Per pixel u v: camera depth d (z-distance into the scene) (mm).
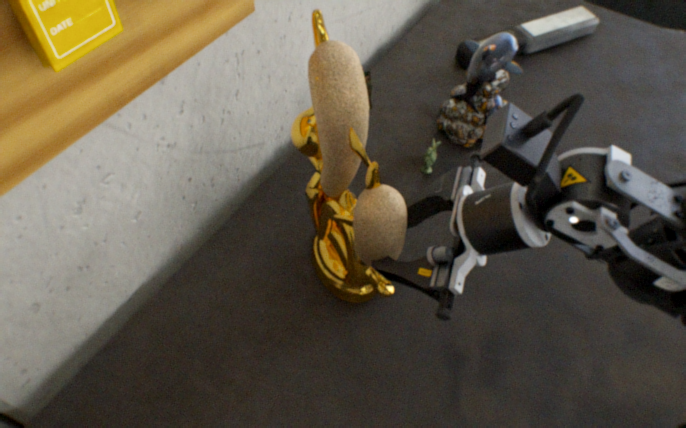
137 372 546
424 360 567
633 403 548
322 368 557
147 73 453
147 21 426
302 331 582
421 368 562
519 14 992
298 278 623
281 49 659
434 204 501
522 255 657
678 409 546
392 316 598
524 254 658
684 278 336
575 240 383
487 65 649
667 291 382
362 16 821
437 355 572
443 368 563
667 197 353
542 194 369
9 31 332
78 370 603
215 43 541
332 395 540
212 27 498
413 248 656
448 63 890
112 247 552
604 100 848
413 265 446
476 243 418
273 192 702
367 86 694
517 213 387
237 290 610
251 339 574
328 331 583
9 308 466
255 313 593
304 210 686
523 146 340
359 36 847
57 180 445
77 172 460
